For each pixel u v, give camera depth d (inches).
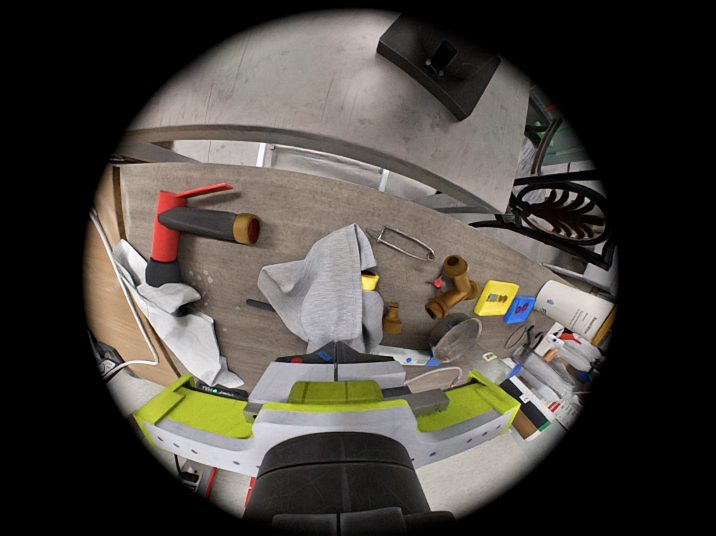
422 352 10.60
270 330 8.47
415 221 7.04
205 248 6.19
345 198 6.30
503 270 9.10
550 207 15.24
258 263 6.89
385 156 5.96
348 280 6.31
